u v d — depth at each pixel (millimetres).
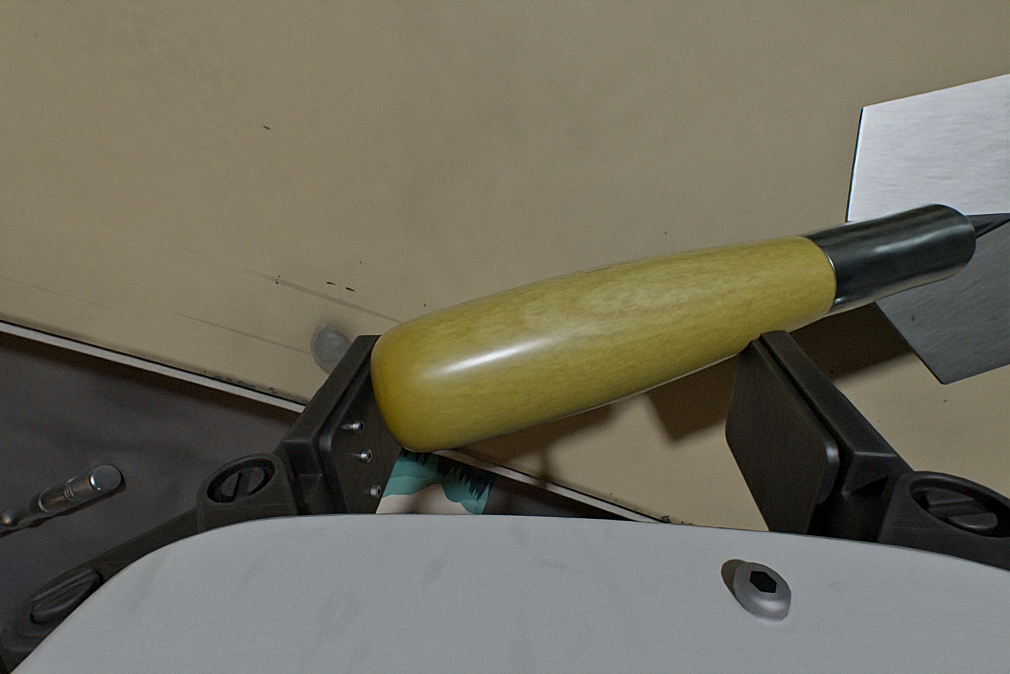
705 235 299
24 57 287
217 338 330
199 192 303
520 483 547
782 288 107
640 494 355
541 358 95
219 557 55
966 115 160
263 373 336
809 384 93
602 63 274
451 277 312
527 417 100
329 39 276
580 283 103
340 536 55
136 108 291
